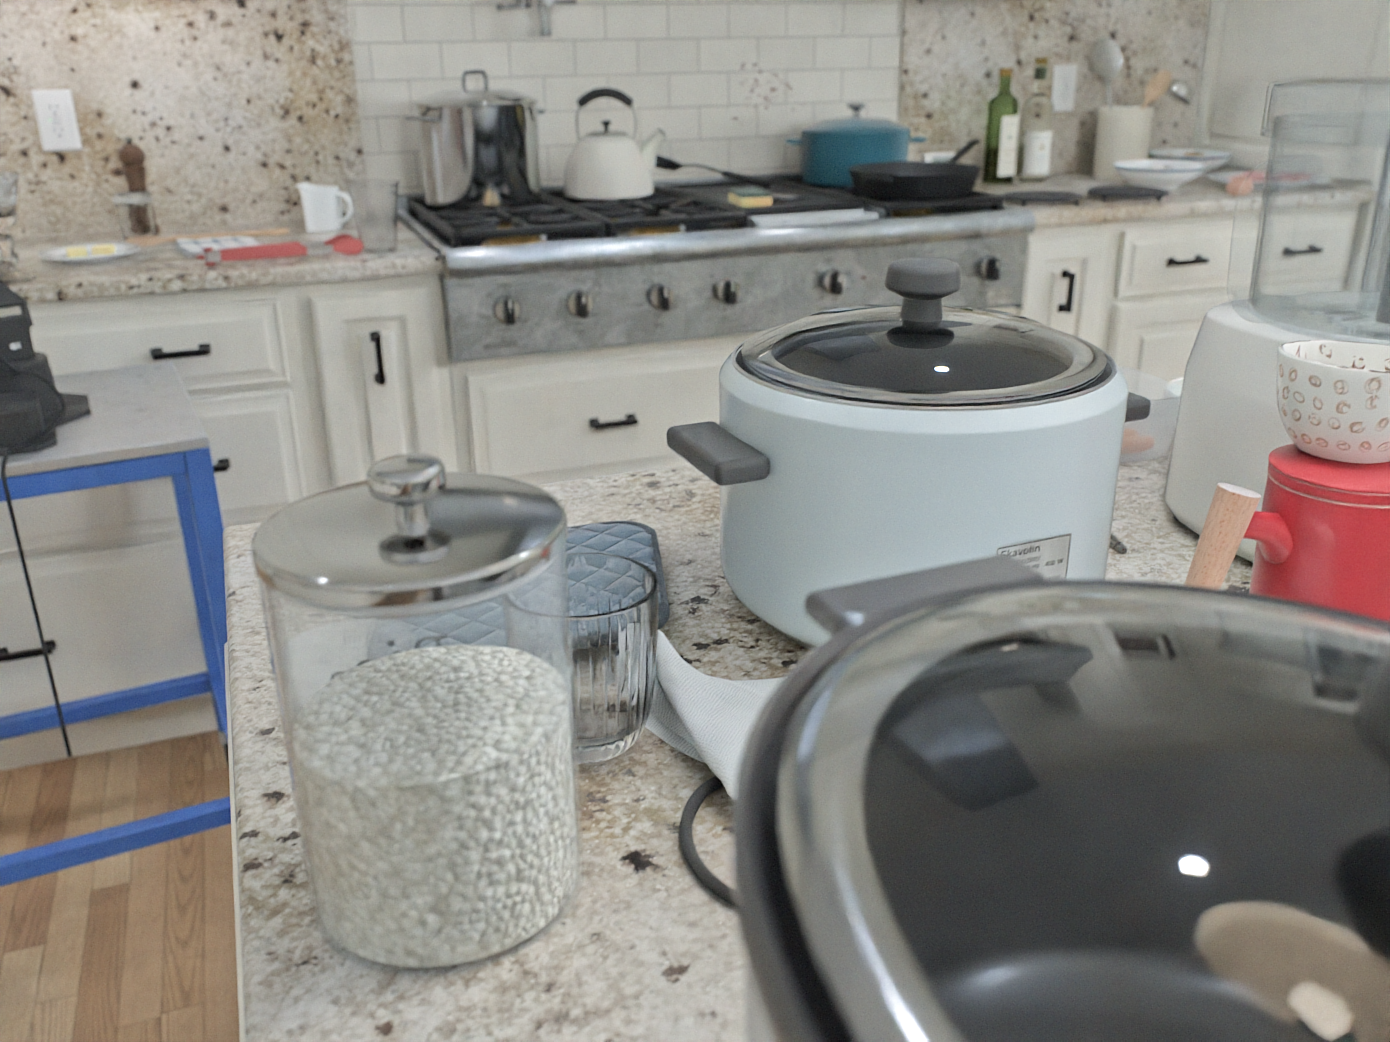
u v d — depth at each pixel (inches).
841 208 98.63
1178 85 122.96
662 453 96.64
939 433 24.62
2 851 81.25
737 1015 18.35
